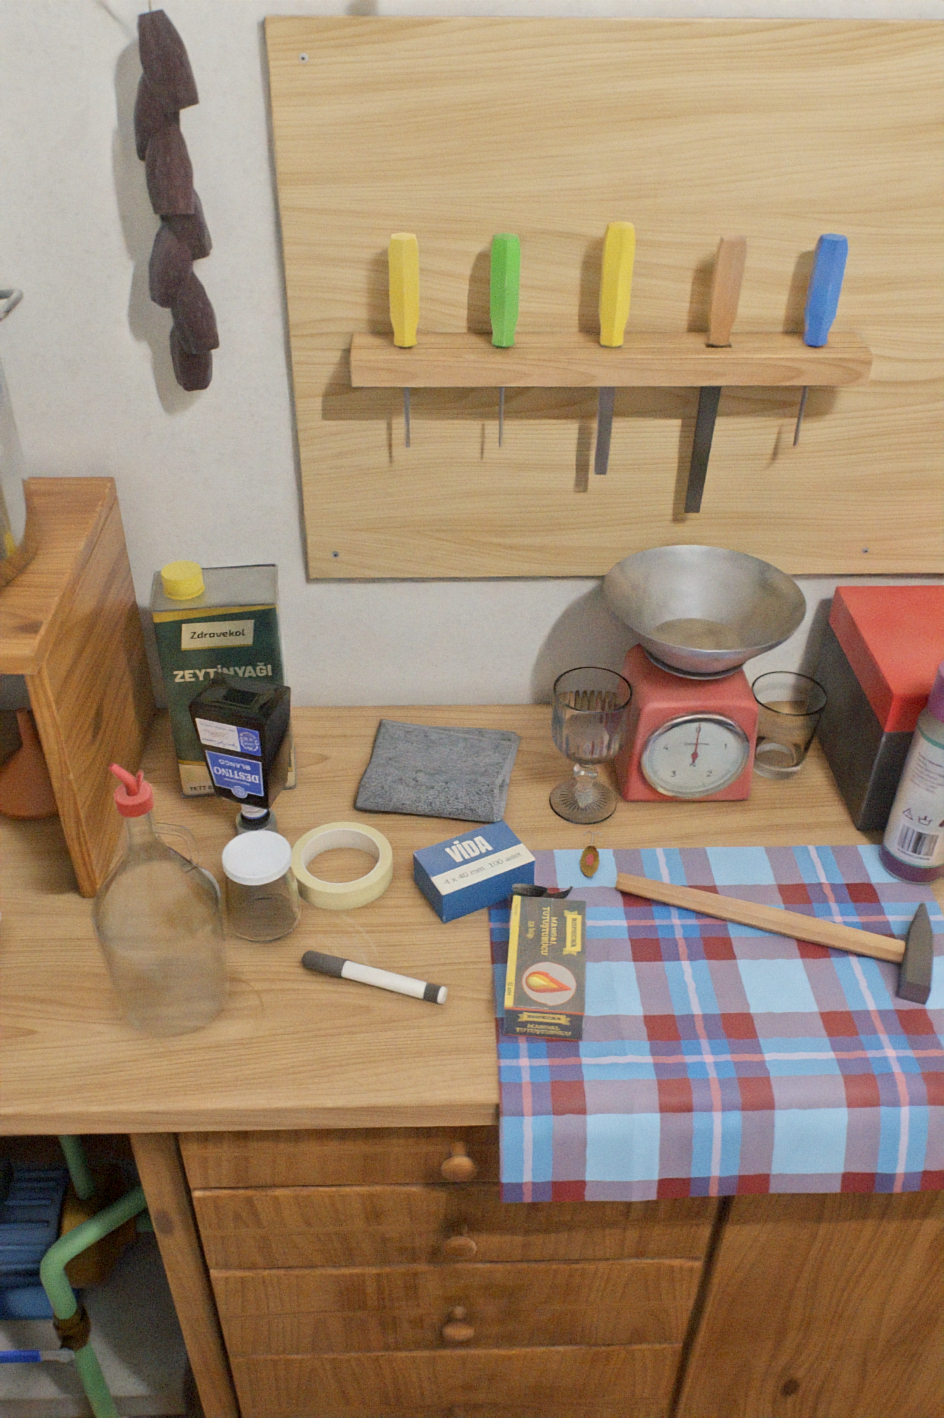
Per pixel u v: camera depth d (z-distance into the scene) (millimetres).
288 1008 1052
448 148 1037
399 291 1060
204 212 1078
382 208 1065
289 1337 1253
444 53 993
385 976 1063
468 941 1116
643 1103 979
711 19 986
